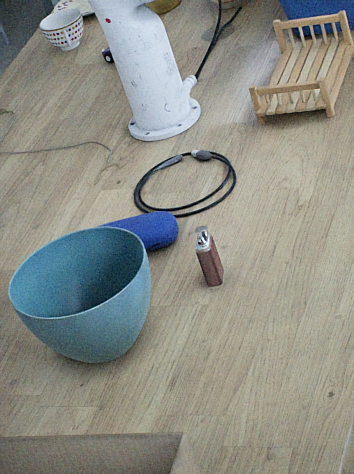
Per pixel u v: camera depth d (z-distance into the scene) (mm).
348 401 1372
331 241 1636
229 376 1467
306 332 1493
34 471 1159
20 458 1153
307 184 1770
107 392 1508
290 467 1314
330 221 1675
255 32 2249
